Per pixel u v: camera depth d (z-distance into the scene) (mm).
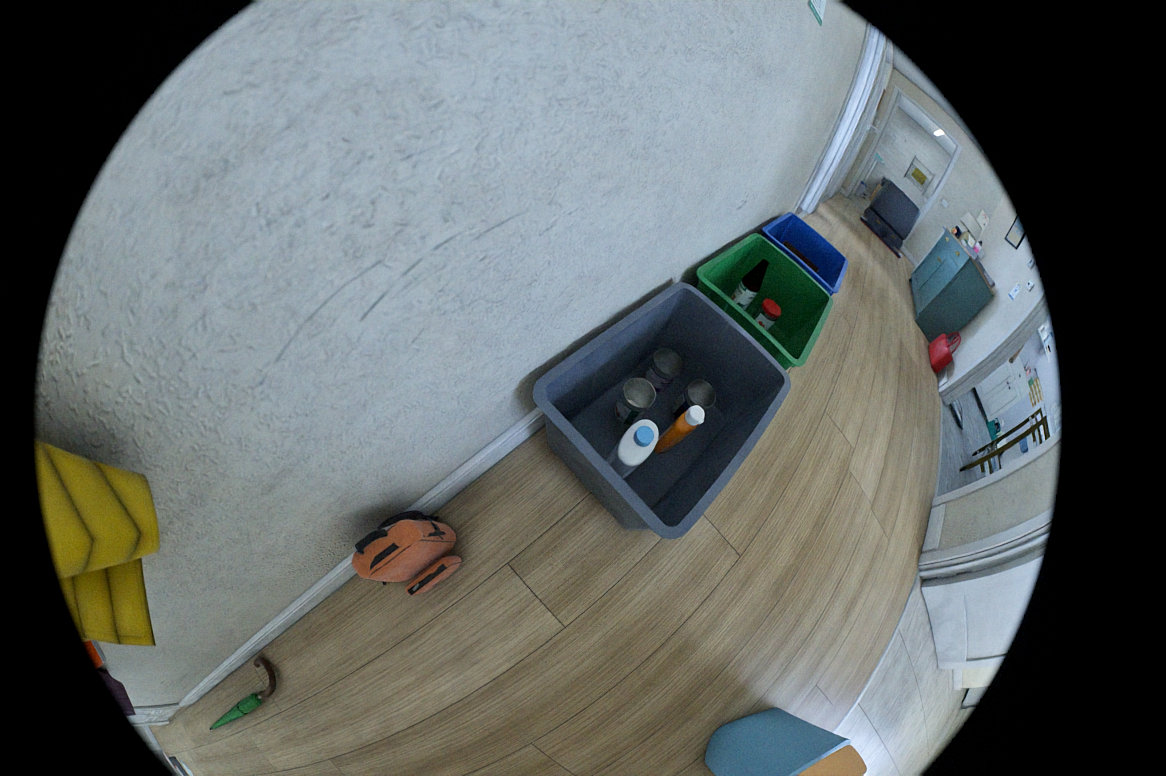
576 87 158
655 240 457
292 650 502
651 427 547
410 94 105
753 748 311
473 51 96
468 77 114
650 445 530
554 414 495
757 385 613
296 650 504
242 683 407
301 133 83
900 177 1590
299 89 57
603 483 553
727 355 641
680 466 717
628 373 810
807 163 624
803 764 179
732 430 647
